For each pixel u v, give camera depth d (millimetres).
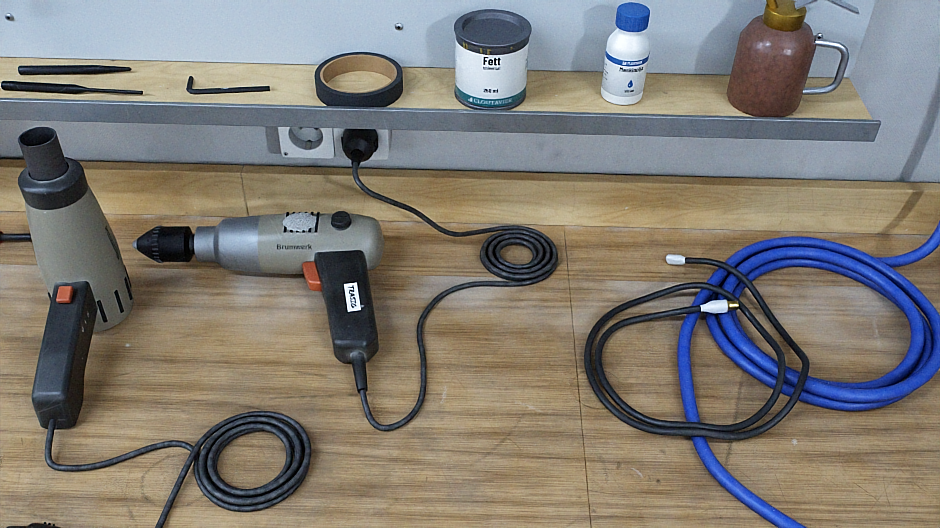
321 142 1073
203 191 1139
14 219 1157
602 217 1152
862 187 1117
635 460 894
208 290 1065
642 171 1141
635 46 922
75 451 891
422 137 1115
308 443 888
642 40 925
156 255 1056
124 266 1019
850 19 968
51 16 987
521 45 916
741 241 1146
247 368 975
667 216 1149
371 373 973
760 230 1161
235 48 1007
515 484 871
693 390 947
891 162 1124
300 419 925
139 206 1157
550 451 900
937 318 1016
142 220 1159
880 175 1137
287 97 968
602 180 1120
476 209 1149
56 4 977
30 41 1007
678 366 976
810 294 1075
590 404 945
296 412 932
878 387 954
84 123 1112
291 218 1050
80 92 964
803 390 946
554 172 1145
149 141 1128
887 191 1116
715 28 979
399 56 1009
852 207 1133
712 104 971
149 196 1146
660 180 1122
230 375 968
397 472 879
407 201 1143
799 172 1137
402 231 1151
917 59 1031
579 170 1142
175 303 1048
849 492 870
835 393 929
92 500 850
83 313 939
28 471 873
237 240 1043
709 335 1022
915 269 1111
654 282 1087
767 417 936
